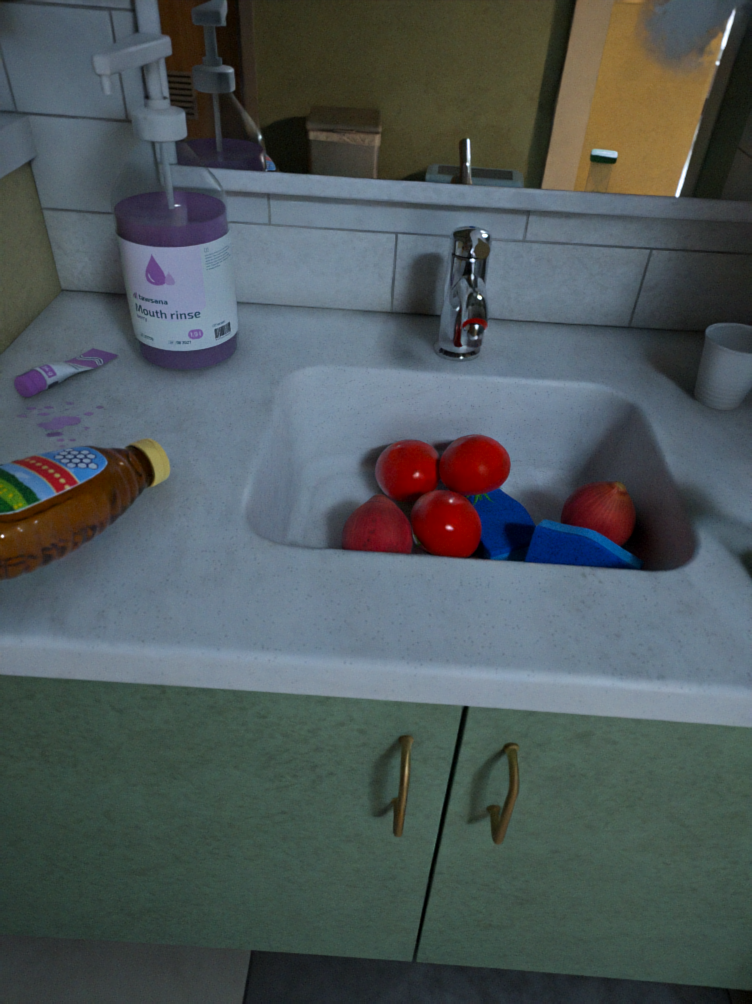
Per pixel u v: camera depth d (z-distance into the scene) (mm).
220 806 659
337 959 940
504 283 886
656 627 528
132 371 776
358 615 523
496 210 832
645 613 538
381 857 706
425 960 862
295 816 664
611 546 663
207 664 497
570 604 541
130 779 636
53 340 820
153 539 575
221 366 793
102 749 608
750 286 874
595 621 529
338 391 819
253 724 575
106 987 907
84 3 729
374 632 511
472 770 601
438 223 844
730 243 844
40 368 723
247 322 879
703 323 906
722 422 751
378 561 567
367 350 838
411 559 571
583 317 908
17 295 818
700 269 864
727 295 882
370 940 833
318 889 757
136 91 775
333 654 494
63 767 629
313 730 576
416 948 866
